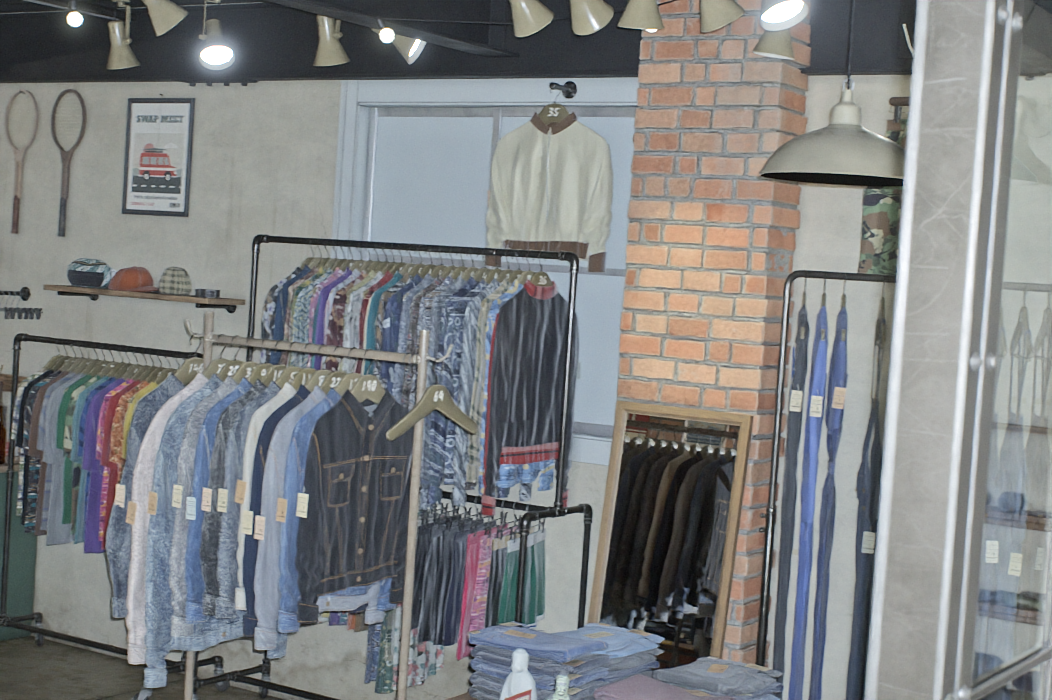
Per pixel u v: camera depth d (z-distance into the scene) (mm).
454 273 6160
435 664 6420
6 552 7509
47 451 6997
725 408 5687
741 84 5655
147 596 4872
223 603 4792
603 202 6075
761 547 5756
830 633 5725
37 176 7861
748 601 5708
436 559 6099
